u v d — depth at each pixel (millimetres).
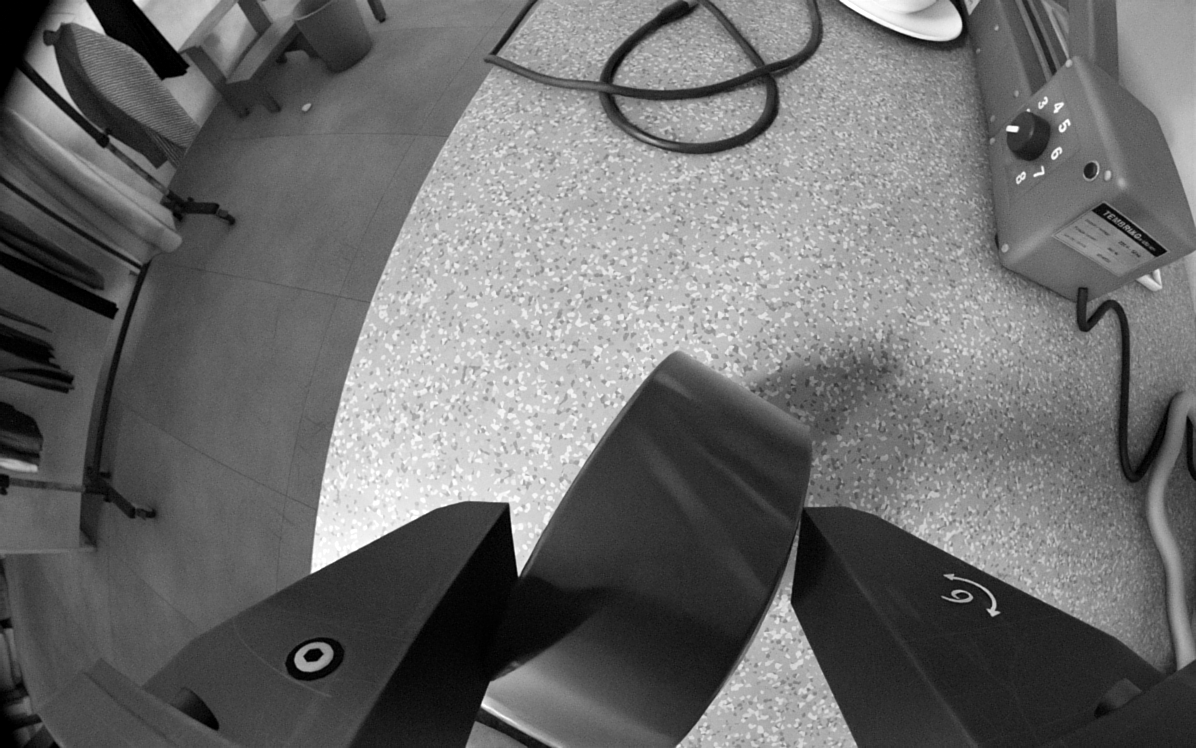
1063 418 264
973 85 313
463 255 216
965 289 265
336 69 1108
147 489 748
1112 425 273
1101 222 188
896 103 287
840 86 281
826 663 77
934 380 249
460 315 211
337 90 1114
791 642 211
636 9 267
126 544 672
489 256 218
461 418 203
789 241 248
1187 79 303
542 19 253
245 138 1010
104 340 657
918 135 284
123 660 548
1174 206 165
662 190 241
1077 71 181
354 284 1037
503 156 229
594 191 234
